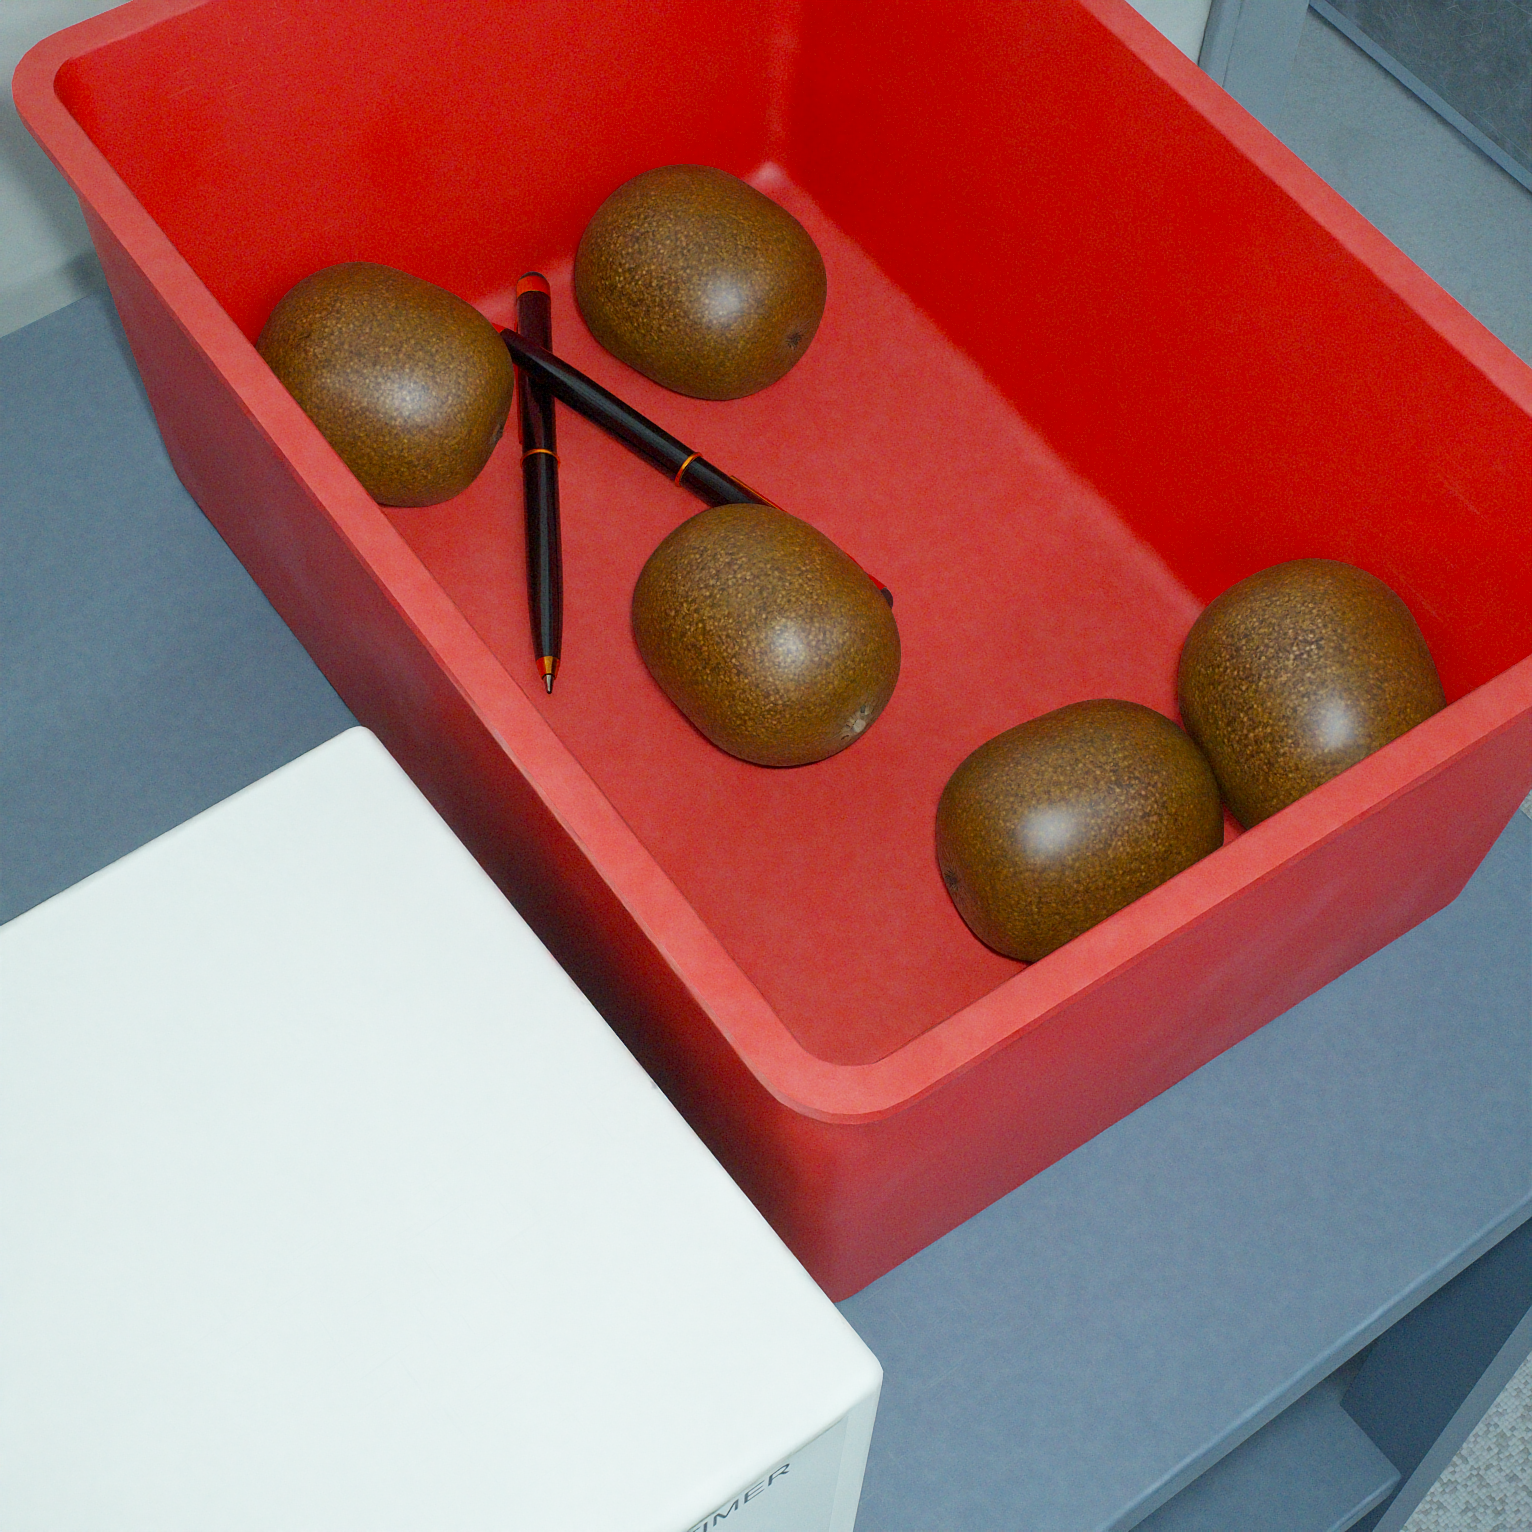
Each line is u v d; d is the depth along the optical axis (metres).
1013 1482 0.557
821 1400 0.467
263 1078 0.497
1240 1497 0.824
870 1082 0.461
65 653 0.663
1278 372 0.610
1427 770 0.500
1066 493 0.695
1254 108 1.205
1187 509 0.663
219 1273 0.476
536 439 0.687
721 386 0.682
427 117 0.665
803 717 0.609
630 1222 0.484
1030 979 0.473
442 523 0.684
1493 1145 0.603
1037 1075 0.524
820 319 0.694
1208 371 0.632
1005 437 0.705
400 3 0.635
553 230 0.719
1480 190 2.398
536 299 0.712
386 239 0.685
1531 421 0.548
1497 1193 0.596
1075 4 0.613
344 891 0.519
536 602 0.661
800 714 0.608
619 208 0.679
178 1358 0.467
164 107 0.615
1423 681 0.585
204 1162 0.487
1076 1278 0.582
